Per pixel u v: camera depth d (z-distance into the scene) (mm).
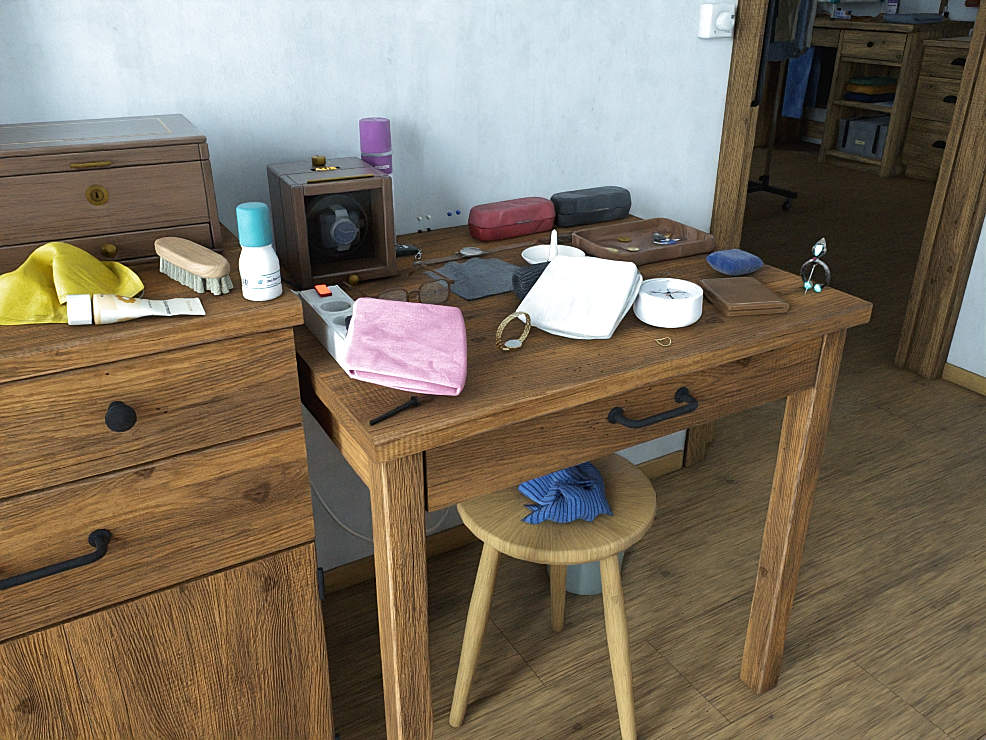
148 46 1231
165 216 1049
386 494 925
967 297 2586
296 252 1236
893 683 1558
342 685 1548
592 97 1651
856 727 1469
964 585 1805
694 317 1118
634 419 1086
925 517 2024
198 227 1072
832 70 5659
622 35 1633
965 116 2423
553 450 1032
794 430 1314
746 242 4031
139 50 1227
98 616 981
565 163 1677
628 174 1769
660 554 1892
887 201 4725
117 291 966
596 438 1063
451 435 913
